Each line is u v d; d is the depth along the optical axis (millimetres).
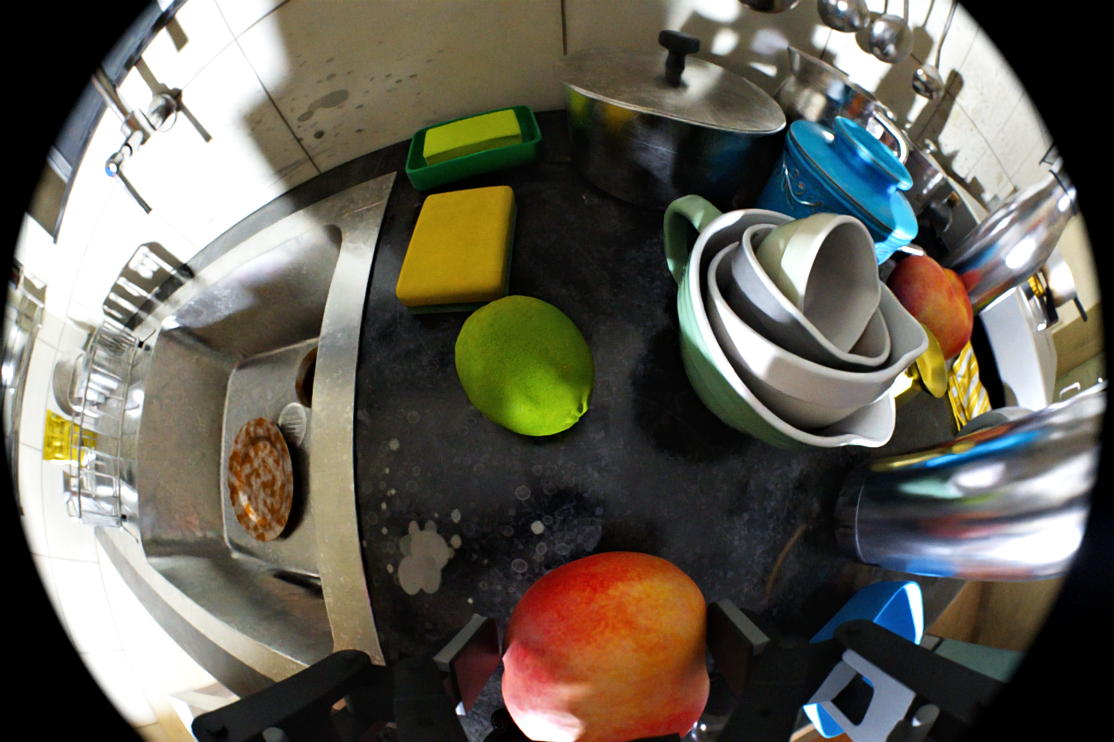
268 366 386
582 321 179
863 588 102
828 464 143
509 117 213
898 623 76
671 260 159
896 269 139
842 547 115
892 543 76
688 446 154
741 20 131
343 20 106
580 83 133
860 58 108
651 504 147
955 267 110
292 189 265
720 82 131
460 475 156
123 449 166
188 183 163
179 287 249
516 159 215
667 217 136
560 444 159
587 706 56
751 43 155
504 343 116
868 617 76
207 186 187
